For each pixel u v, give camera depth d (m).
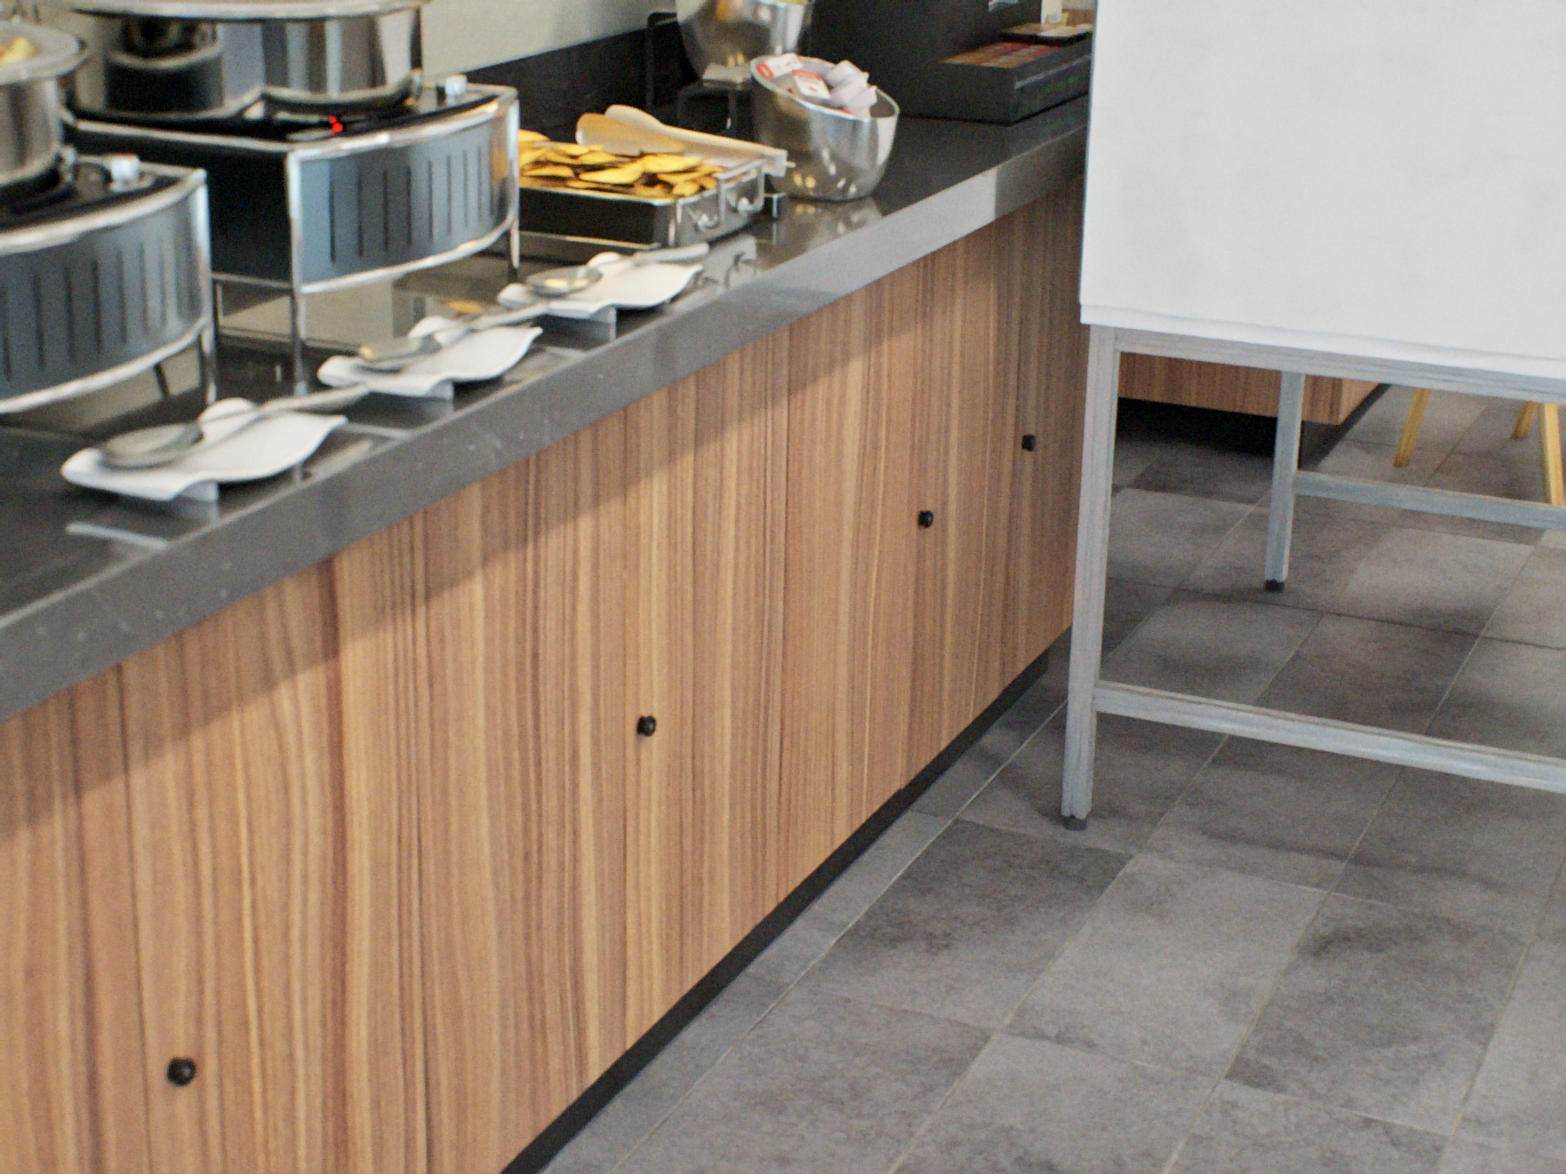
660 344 2.469
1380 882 3.558
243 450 1.992
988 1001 3.216
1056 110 3.681
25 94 1.881
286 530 1.946
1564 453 5.546
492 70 3.291
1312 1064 3.089
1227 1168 2.870
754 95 3.010
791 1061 3.068
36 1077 1.922
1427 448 5.560
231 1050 2.153
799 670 3.158
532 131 3.405
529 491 2.471
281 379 2.235
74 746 1.903
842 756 3.335
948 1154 2.884
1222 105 3.292
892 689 3.467
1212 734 4.040
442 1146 2.513
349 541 2.027
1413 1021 3.193
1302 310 3.325
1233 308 3.365
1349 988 3.269
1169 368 5.454
